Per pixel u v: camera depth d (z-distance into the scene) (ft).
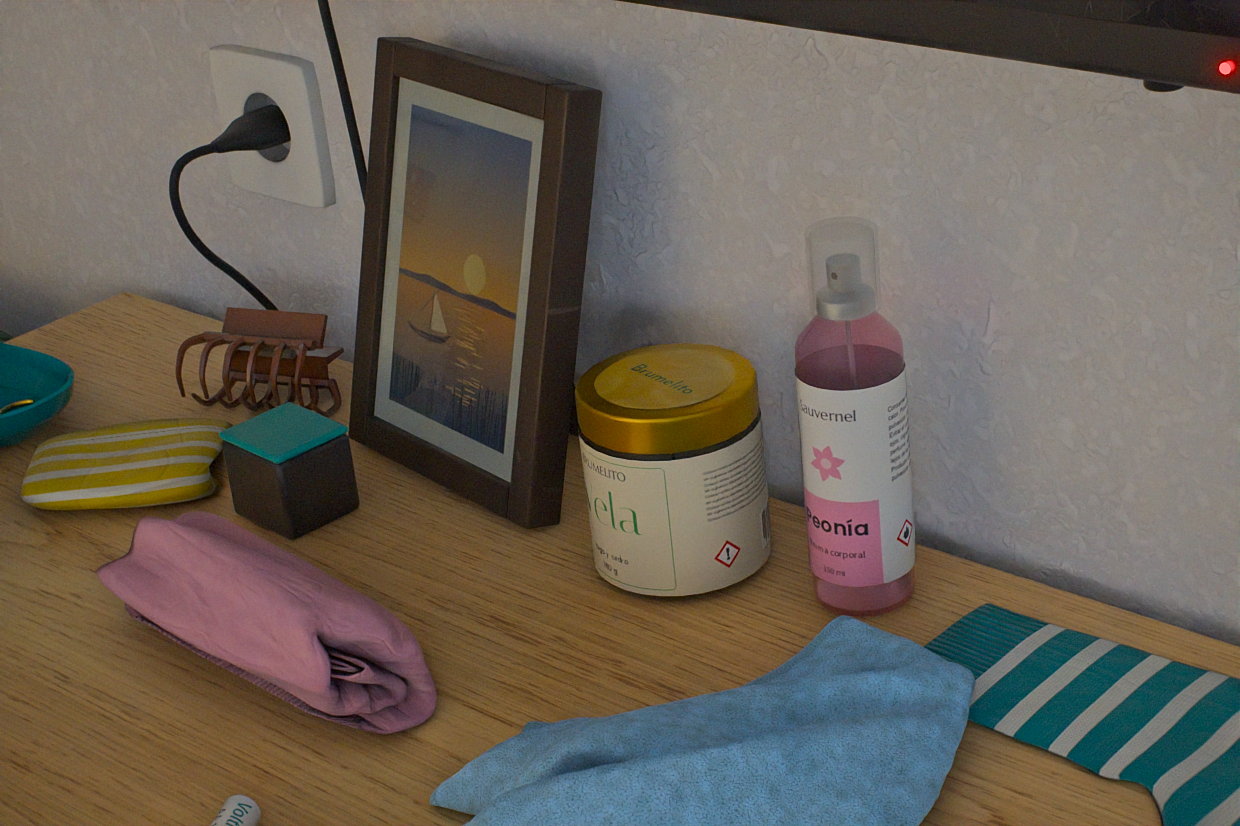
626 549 3.238
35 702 3.183
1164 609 3.176
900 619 3.159
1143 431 3.086
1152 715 2.865
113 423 4.001
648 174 3.546
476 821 2.630
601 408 3.178
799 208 3.358
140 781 2.980
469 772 2.821
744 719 2.816
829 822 2.639
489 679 3.122
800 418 3.097
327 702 2.977
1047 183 3.040
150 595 3.195
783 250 3.412
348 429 3.886
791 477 3.583
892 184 3.221
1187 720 2.848
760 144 3.363
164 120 4.388
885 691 2.867
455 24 3.719
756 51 3.300
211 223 4.411
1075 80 2.949
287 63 4.012
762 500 3.274
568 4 3.525
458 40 3.728
